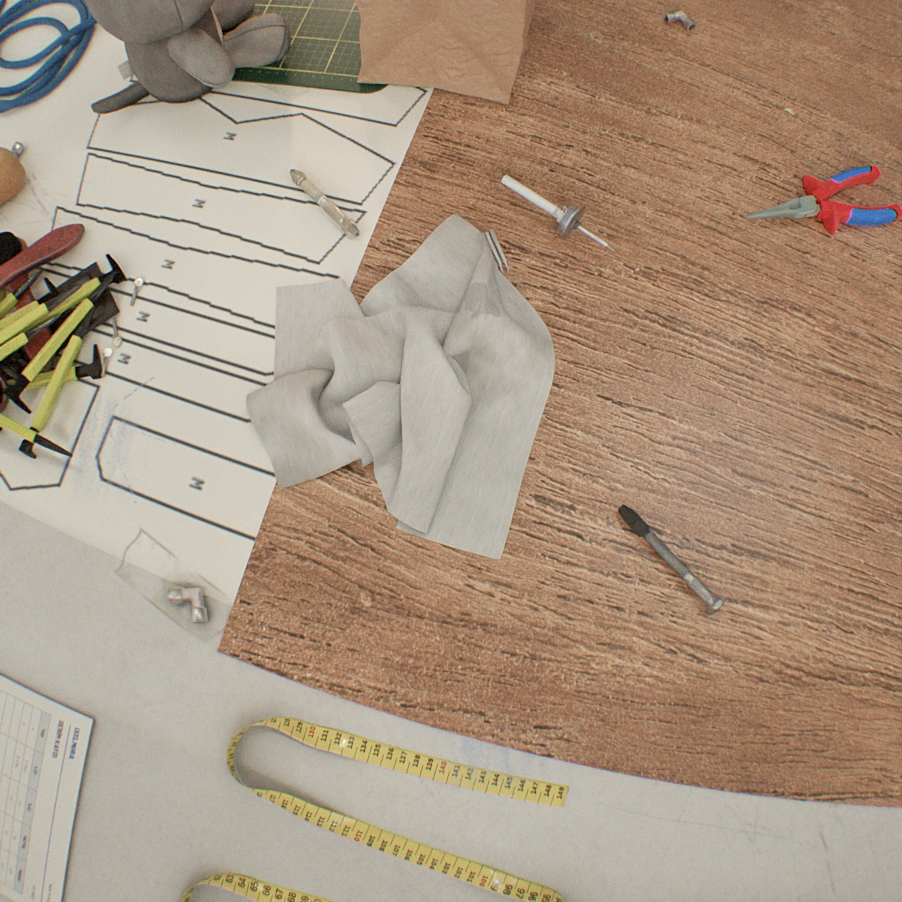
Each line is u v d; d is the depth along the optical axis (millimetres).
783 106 710
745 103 710
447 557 551
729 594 536
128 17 553
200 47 618
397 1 604
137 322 624
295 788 488
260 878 459
